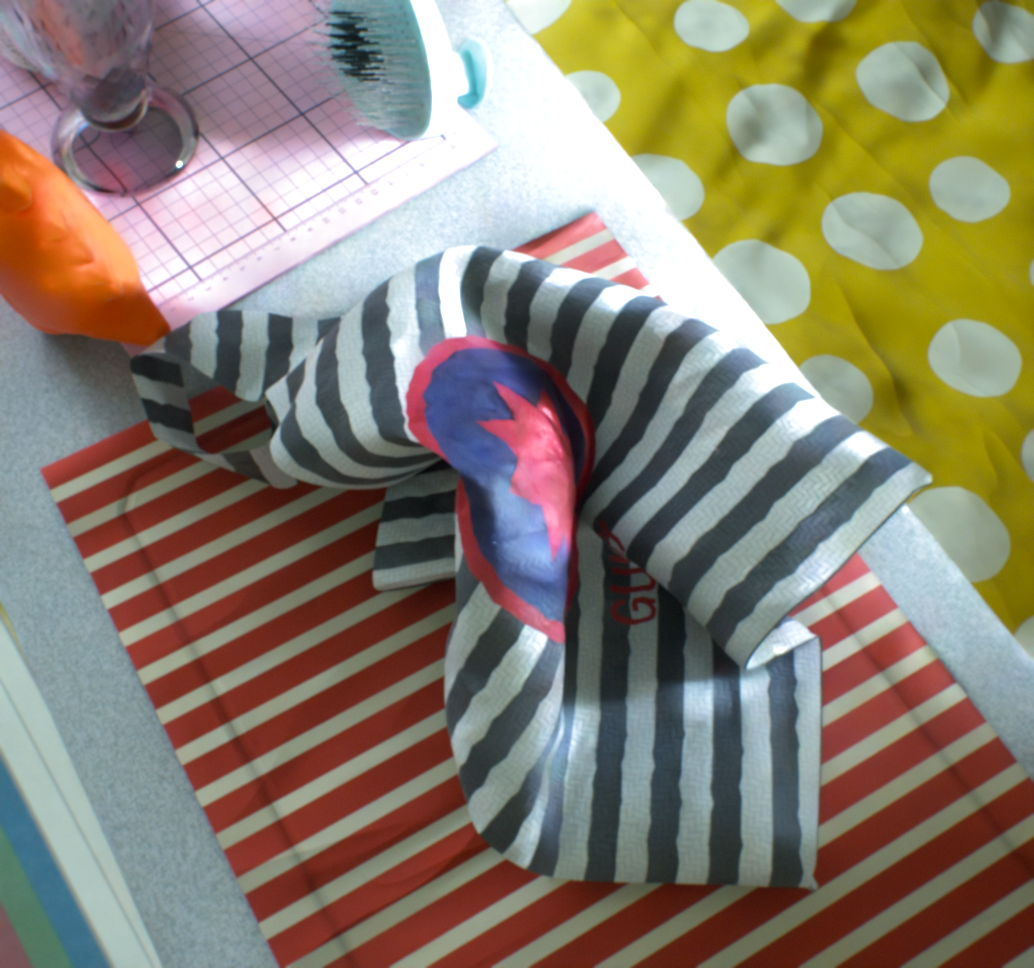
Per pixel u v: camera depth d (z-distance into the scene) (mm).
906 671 596
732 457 560
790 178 1157
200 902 549
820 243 1129
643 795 552
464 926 544
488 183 723
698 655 590
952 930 546
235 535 623
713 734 565
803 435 552
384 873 554
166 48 761
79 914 1384
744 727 566
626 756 565
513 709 529
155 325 643
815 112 1192
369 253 701
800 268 1105
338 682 591
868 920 547
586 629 597
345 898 549
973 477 1017
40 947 1368
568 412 618
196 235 701
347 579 614
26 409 655
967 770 576
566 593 595
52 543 622
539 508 540
